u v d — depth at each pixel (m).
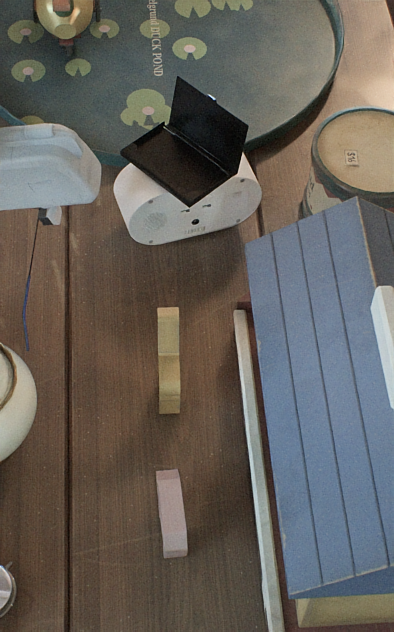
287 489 0.749
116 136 1.145
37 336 0.996
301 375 0.790
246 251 0.879
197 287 1.035
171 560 0.871
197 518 0.893
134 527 0.887
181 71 1.209
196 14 1.268
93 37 1.238
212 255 1.059
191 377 0.975
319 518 0.725
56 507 0.895
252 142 1.129
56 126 0.846
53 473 0.913
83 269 1.043
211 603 0.851
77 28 1.175
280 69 1.217
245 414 0.911
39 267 1.043
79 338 0.996
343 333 0.789
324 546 0.712
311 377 0.784
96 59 1.216
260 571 0.868
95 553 0.872
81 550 0.873
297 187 1.117
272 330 0.825
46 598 0.849
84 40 1.234
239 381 0.969
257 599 0.854
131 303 1.021
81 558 0.869
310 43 1.245
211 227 1.065
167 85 1.195
